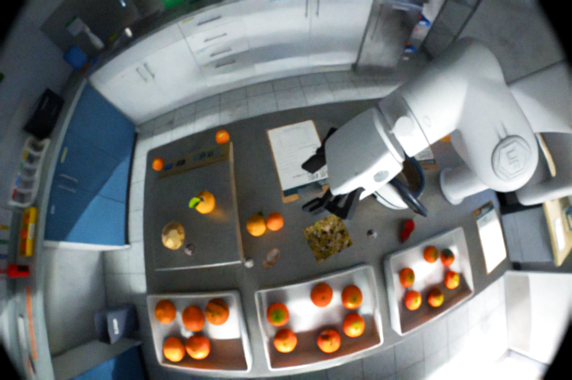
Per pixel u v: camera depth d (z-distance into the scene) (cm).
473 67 8.6
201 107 171.2
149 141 167.0
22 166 51.6
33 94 63.7
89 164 99.5
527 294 67.6
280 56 141.3
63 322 70.7
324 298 36.7
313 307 40.3
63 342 62.1
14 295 37.5
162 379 101.5
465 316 96.4
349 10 102.2
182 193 44.3
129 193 152.1
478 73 8.5
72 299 86.9
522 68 63.3
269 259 42.9
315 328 38.7
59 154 71.6
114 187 126.5
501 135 8.5
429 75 12.1
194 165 48.3
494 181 10.0
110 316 90.3
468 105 10.2
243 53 131.2
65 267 89.4
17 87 47.8
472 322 93.1
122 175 138.6
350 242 43.5
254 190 49.9
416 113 13.8
